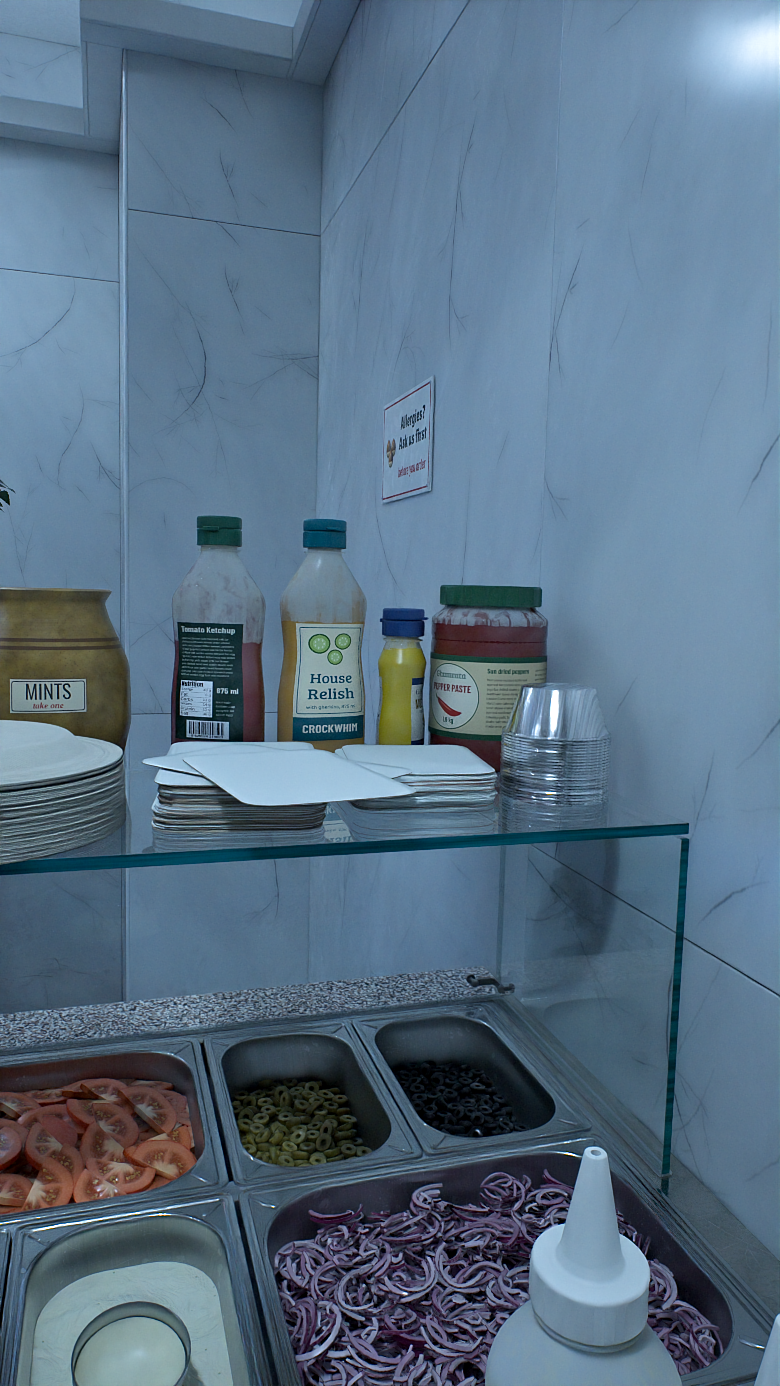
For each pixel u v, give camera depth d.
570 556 1.007
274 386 2.143
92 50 1.986
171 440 2.090
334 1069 1.017
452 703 0.965
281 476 2.170
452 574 1.347
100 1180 0.780
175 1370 0.593
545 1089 0.923
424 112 1.452
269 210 2.099
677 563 0.820
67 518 2.529
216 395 2.108
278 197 2.102
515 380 1.139
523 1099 0.961
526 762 0.824
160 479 2.091
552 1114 0.901
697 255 0.790
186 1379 0.618
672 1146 0.833
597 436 0.951
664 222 0.836
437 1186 0.784
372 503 1.742
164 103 2.012
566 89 1.010
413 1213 0.785
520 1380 0.357
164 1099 0.905
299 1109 0.962
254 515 2.161
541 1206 0.775
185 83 2.020
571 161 1.000
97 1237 0.710
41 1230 0.703
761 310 0.714
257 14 2.048
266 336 2.126
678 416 0.818
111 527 2.564
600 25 0.941
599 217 0.945
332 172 2.024
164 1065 0.973
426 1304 0.668
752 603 0.726
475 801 0.799
